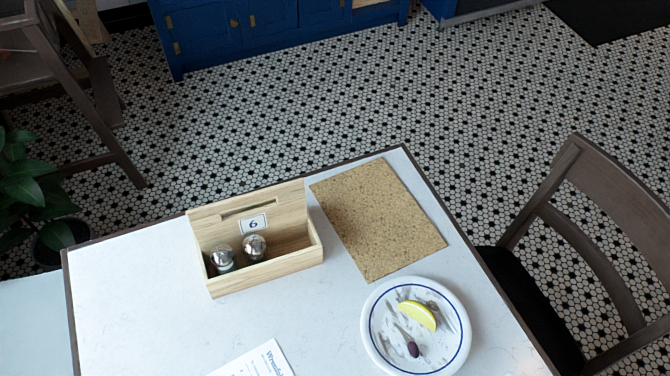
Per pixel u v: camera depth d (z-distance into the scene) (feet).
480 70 7.634
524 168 6.472
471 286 2.764
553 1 8.774
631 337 3.116
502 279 3.860
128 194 6.083
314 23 7.494
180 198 6.064
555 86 7.450
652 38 8.216
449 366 2.438
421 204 3.094
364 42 7.988
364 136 6.751
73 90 4.901
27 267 5.462
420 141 6.719
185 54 7.021
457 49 7.932
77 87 4.896
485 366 2.501
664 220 2.869
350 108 7.071
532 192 6.239
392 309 2.639
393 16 8.228
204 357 2.497
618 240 5.841
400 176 3.224
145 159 6.422
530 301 3.757
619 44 8.101
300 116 6.953
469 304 2.700
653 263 2.994
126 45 7.807
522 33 8.223
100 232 5.750
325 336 2.575
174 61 7.026
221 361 2.487
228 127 6.796
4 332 3.154
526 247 5.755
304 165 6.421
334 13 7.500
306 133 6.761
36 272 5.428
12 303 3.292
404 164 3.286
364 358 2.511
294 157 6.499
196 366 2.469
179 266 2.799
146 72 7.436
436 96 7.261
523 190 6.255
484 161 6.530
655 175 6.450
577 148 3.213
